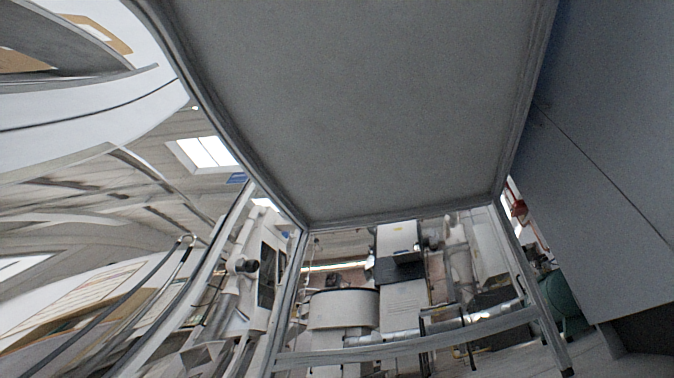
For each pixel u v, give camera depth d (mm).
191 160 3998
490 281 2635
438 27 493
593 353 543
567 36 561
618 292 420
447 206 956
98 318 1038
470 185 926
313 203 780
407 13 459
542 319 573
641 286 362
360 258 7875
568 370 448
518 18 520
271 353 457
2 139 898
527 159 851
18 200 3354
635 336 409
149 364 2294
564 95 602
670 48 306
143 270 3514
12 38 869
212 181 4231
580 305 550
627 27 384
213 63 409
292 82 489
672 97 313
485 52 558
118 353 2002
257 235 2079
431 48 520
